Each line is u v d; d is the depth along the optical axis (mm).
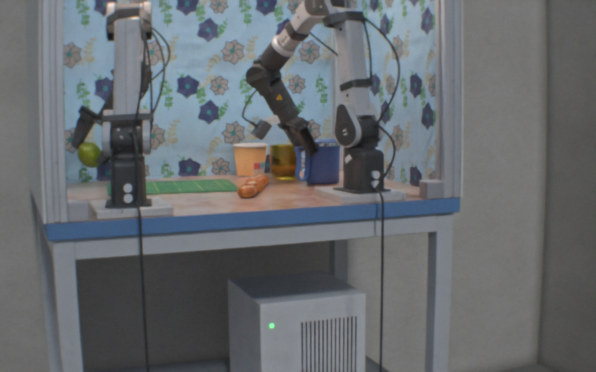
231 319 2040
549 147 2693
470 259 2640
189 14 2136
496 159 2635
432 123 1865
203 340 2331
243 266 2351
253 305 1861
